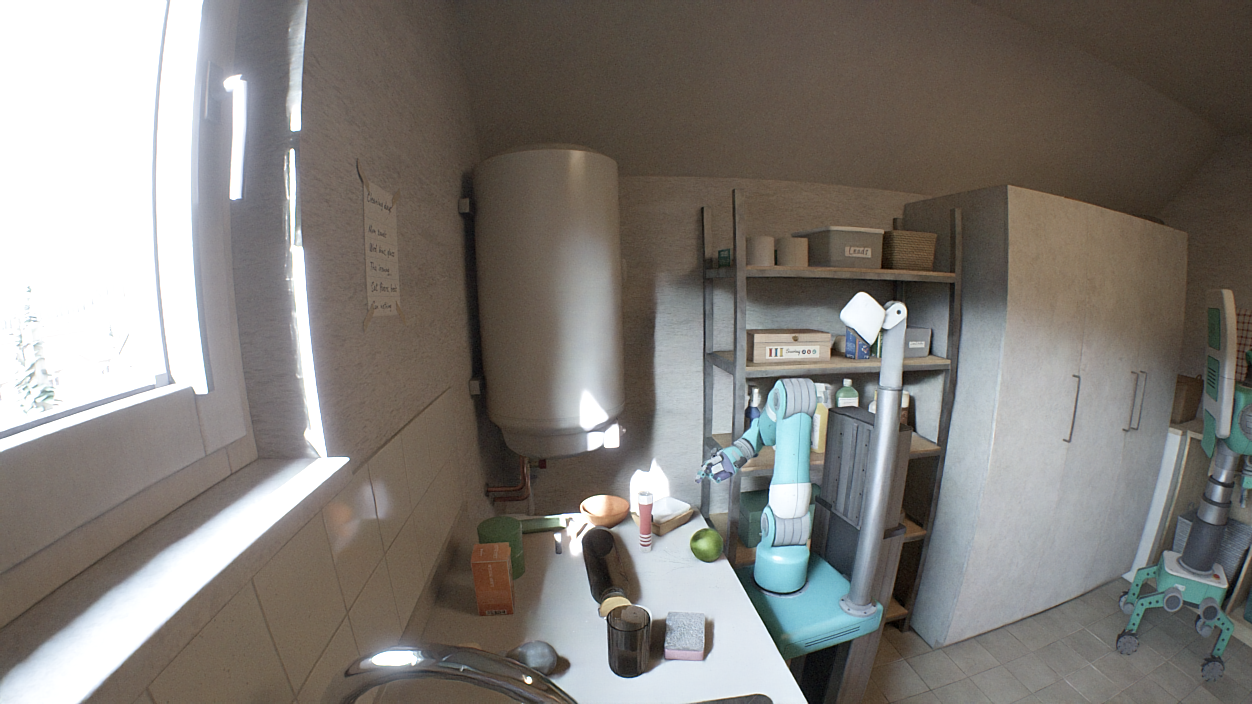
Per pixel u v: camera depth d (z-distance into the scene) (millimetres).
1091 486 1539
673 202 1813
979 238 1441
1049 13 983
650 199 1806
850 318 852
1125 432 1504
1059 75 1229
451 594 913
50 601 214
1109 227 1313
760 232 1852
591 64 1372
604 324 1393
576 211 1282
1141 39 888
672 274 1868
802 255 1546
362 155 654
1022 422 1441
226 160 460
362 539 614
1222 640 937
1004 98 1372
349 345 630
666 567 997
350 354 633
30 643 171
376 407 720
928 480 1815
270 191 482
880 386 877
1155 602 1218
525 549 1091
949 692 1438
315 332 534
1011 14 1067
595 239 1329
